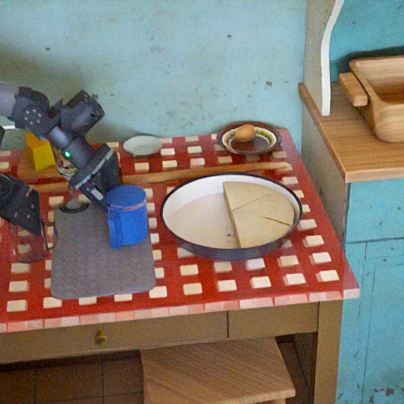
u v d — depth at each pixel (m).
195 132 2.290
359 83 1.994
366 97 1.936
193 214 1.939
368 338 2.135
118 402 2.506
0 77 2.142
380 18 2.170
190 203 1.979
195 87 2.222
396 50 2.222
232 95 2.247
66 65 2.147
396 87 2.128
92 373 2.611
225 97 2.247
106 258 1.803
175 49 2.160
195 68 2.194
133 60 2.162
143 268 1.770
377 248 1.986
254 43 2.178
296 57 2.213
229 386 1.917
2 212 1.618
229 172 2.010
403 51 2.226
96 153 1.787
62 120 1.727
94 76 2.171
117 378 2.591
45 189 2.027
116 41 2.130
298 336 2.622
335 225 2.037
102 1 2.073
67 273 1.762
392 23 2.182
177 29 2.134
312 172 2.233
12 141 2.237
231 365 1.974
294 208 1.911
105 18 2.096
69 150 1.765
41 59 2.130
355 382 2.214
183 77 2.203
